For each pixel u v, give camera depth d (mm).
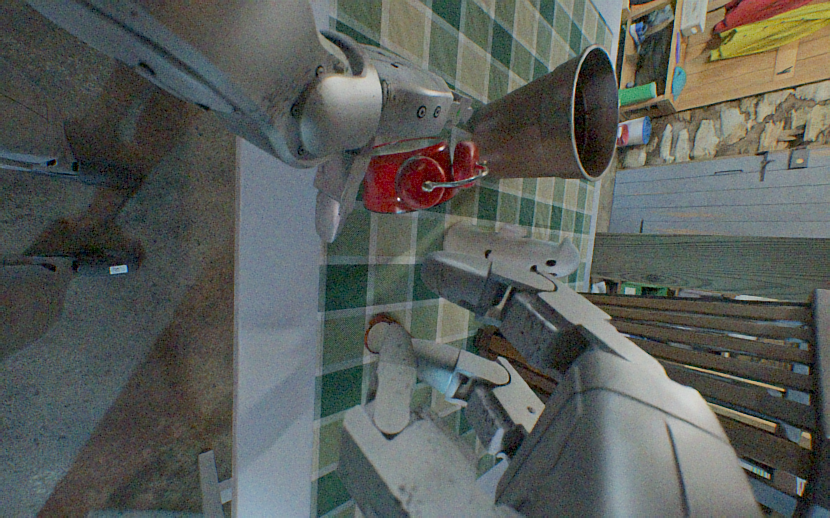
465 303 132
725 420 262
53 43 682
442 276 133
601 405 71
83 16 78
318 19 293
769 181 2326
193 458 952
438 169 245
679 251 764
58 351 739
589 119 438
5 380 691
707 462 61
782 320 333
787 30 2165
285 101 112
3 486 707
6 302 298
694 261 742
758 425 958
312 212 310
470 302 131
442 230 437
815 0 2133
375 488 76
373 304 372
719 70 2513
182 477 938
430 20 380
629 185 3041
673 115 2806
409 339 124
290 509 331
